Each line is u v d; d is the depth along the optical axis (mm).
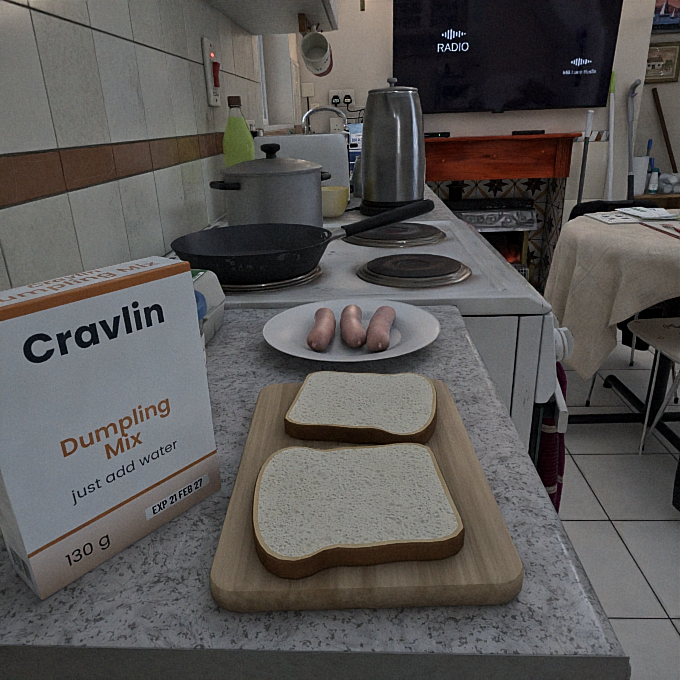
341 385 441
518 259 3818
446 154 3287
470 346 579
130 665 261
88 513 295
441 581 269
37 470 269
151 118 971
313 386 441
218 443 421
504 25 2951
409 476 327
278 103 2935
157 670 262
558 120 3218
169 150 1058
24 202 614
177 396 324
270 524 293
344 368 539
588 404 2308
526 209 3577
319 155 1453
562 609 269
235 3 1356
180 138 1123
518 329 737
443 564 278
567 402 2355
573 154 3276
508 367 755
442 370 527
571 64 3019
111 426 294
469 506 319
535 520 329
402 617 269
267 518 297
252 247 972
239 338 624
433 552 278
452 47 3009
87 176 745
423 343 542
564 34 2957
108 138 807
